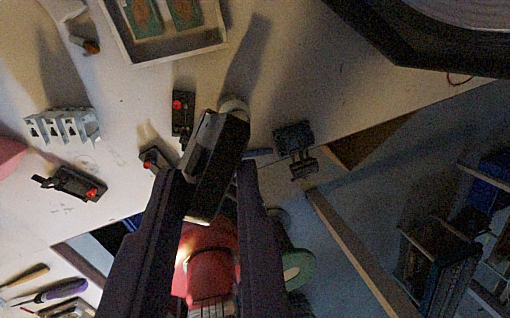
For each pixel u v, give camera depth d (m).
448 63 0.392
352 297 2.915
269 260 0.083
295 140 0.511
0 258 0.544
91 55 0.400
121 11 0.378
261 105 0.520
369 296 3.023
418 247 2.148
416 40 0.396
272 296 0.074
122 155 0.497
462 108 1.802
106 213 0.556
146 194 0.558
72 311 0.655
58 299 0.650
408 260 2.500
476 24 0.286
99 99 0.435
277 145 0.569
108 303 0.076
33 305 0.638
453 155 2.052
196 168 0.123
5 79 0.387
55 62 0.392
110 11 0.367
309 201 1.806
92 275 0.655
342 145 1.097
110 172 0.509
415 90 0.606
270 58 0.476
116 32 0.373
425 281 2.634
